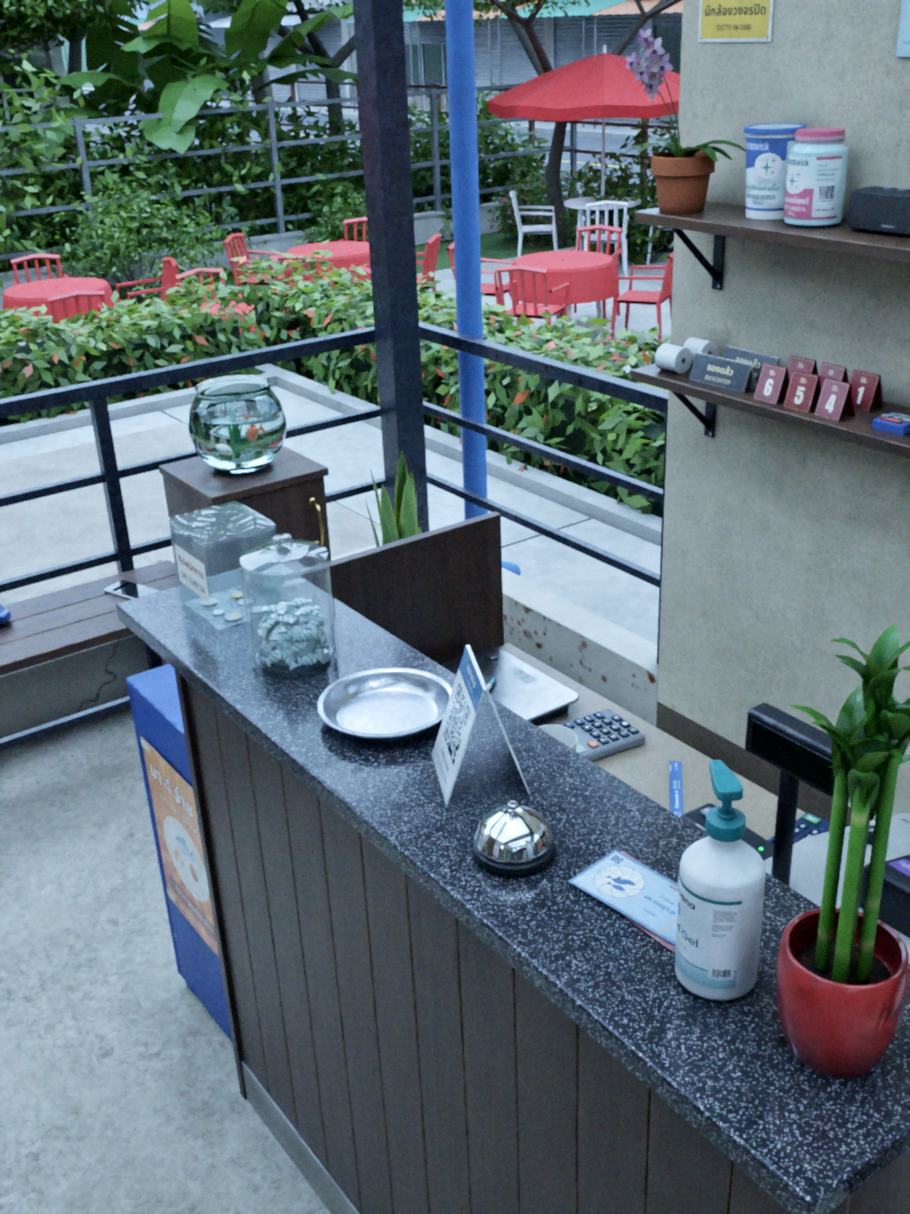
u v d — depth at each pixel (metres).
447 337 3.759
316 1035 1.938
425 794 1.398
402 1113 1.733
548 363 3.404
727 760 3.202
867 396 2.432
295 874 1.810
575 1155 1.350
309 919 1.816
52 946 2.777
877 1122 0.969
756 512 2.872
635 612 4.187
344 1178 2.027
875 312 2.458
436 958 1.496
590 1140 1.312
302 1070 2.045
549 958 1.150
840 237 2.258
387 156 3.484
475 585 2.260
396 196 3.543
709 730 3.226
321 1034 1.917
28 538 4.998
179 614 1.847
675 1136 1.174
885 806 0.929
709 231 2.485
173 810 2.318
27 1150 2.275
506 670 2.194
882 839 0.942
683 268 2.841
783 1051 1.037
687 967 1.090
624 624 4.109
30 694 3.544
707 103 2.650
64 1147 2.278
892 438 2.288
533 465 5.673
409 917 1.531
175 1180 2.204
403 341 3.721
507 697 2.109
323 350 3.767
